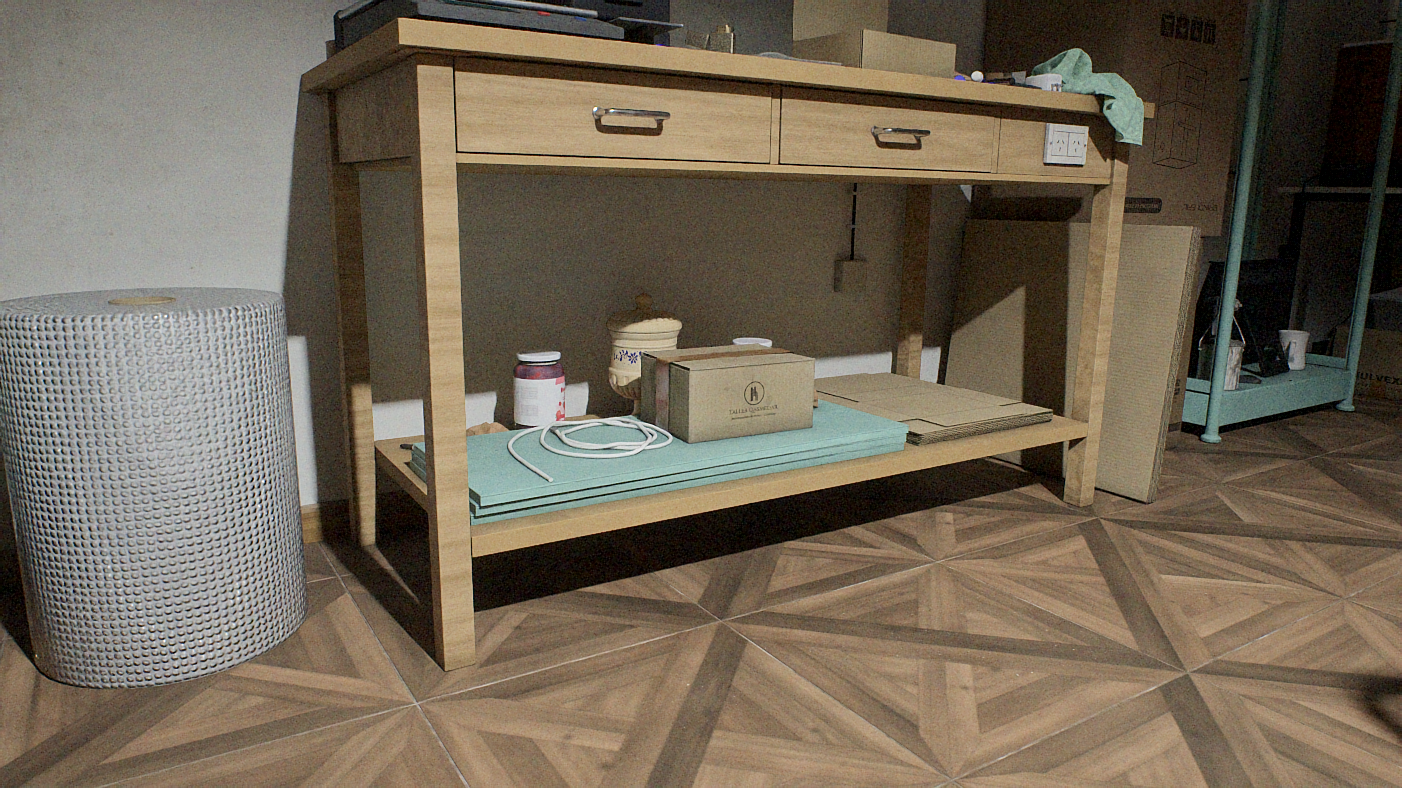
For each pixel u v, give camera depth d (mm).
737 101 1372
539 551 1728
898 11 2287
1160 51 2158
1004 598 1549
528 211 1875
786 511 1968
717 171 1414
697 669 1303
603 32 1245
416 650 1345
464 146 1171
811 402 1689
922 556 1728
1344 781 1059
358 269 1641
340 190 1601
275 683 1246
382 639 1376
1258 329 2871
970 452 1788
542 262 1911
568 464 1450
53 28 1411
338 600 1506
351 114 1479
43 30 1405
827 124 1468
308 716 1169
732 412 1607
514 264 1880
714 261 2135
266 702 1199
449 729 1147
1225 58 2295
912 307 2384
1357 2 3459
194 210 1560
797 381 1664
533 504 1349
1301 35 3289
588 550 1736
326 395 1731
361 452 1703
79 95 1445
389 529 1828
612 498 1426
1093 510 1998
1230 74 2319
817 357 2352
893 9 2278
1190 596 1563
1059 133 1754
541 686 1252
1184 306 1969
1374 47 3080
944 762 1093
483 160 1189
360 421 1692
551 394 1759
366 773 1056
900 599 1541
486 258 1847
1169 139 2233
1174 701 1231
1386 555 1755
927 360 2566
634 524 1406
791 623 1449
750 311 2215
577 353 1992
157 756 1078
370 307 1744
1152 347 2018
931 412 1919
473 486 1334
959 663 1329
